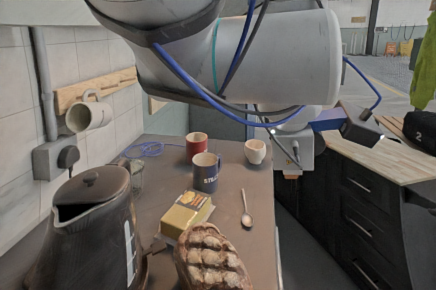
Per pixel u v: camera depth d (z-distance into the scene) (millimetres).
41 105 663
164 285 528
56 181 726
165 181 828
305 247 1671
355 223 1358
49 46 678
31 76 635
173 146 1056
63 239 418
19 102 614
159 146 1058
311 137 387
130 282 480
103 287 443
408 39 10817
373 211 1304
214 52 248
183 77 192
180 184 811
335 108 416
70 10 341
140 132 1162
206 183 749
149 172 878
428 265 1296
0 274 612
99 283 439
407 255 1242
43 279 430
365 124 381
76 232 417
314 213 1648
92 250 428
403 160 1337
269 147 1046
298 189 1752
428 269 1296
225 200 739
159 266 559
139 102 1140
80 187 457
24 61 619
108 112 756
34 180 667
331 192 1505
